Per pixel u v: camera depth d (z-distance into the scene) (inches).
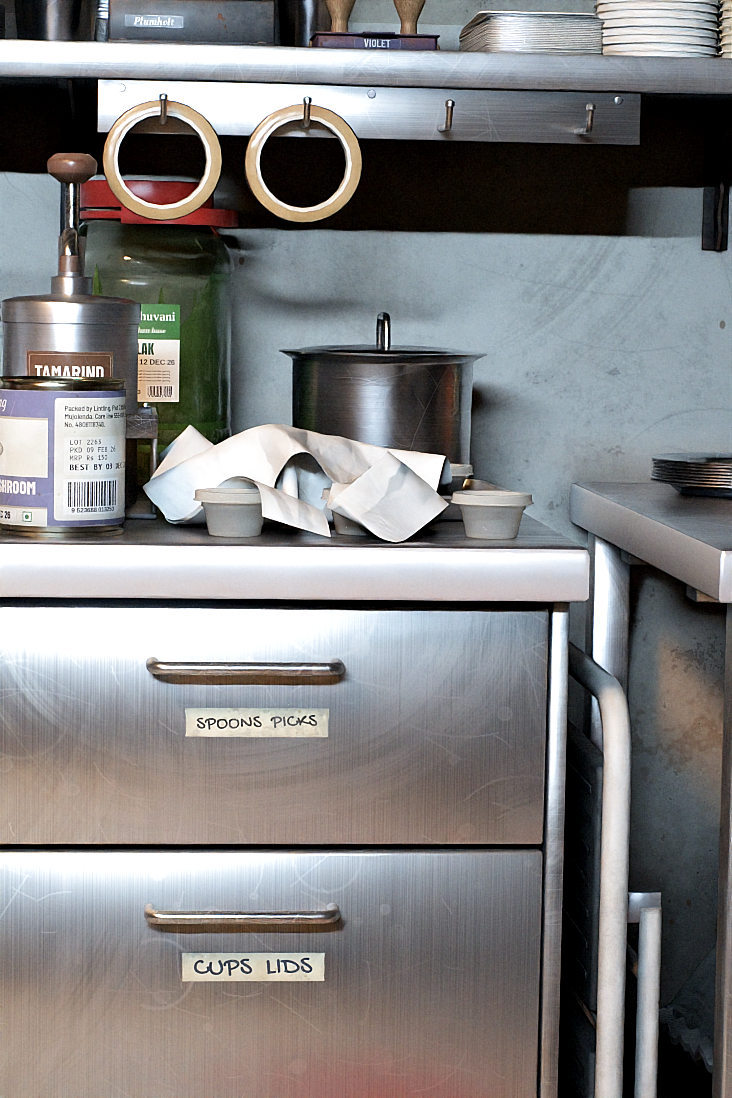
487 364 110.70
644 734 112.70
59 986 84.54
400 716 84.67
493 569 83.18
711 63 95.73
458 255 110.18
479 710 84.87
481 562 83.13
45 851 84.18
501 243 110.29
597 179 110.38
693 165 110.67
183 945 84.76
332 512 86.21
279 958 85.04
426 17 109.18
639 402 111.39
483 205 110.08
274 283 109.64
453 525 89.95
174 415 101.54
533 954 85.75
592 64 95.38
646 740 112.74
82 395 83.08
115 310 90.49
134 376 91.80
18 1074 84.69
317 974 85.20
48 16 99.37
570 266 110.62
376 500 84.33
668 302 111.10
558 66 95.29
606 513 103.16
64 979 84.53
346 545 82.86
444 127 93.44
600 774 87.21
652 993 87.13
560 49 95.74
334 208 94.29
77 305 89.86
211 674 82.87
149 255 109.11
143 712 83.96
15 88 105.91
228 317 103.45
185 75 94.25
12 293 108.78
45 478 83.13
